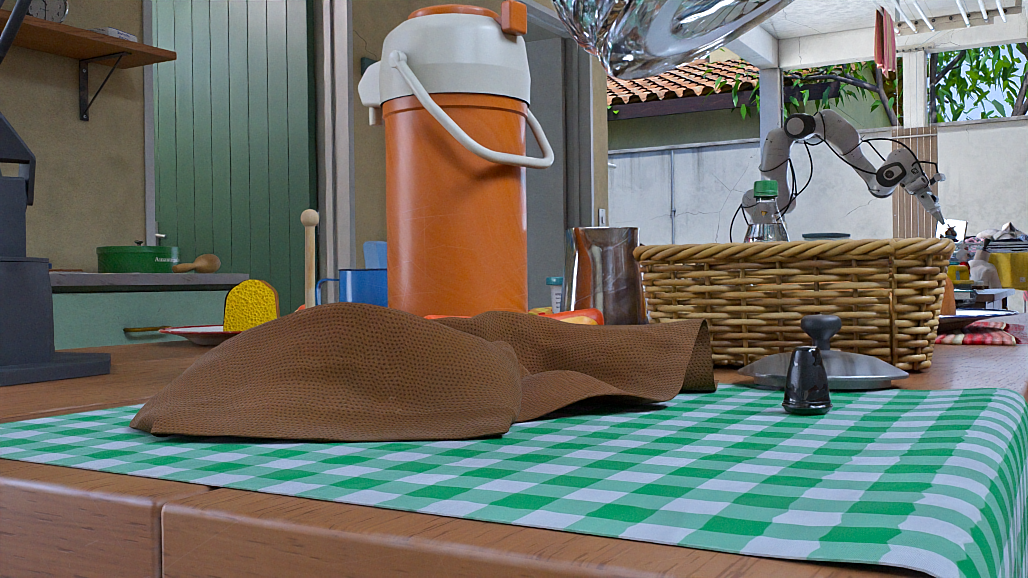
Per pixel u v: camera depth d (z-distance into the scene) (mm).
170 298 2172
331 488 287
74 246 2425
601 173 5154
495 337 517
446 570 227
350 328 410
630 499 265
